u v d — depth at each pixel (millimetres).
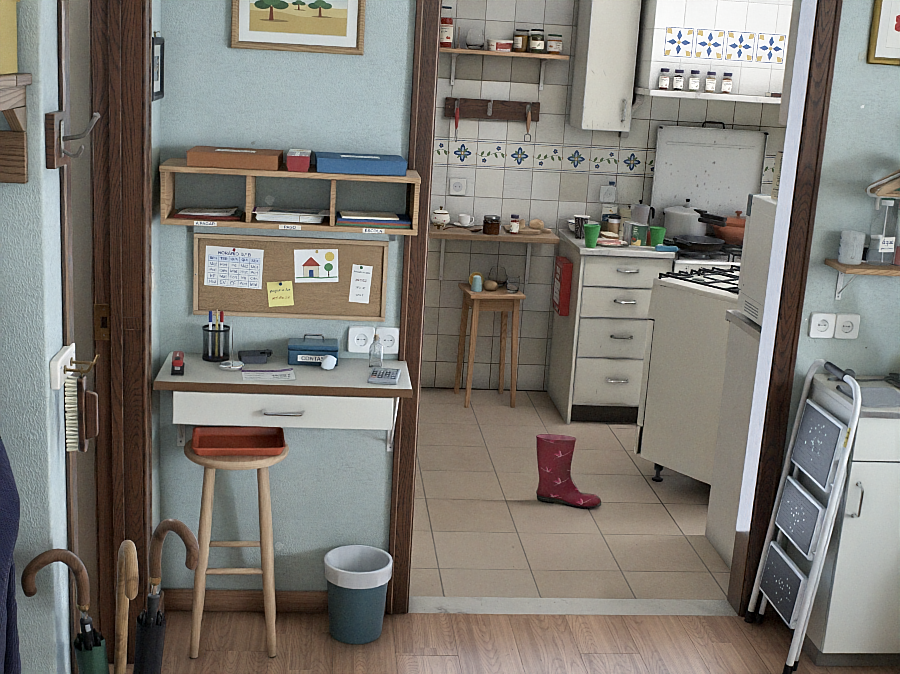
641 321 5832
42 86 2030
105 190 3104
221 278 3529
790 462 3803
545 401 6306
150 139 3138
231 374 3382
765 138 6221
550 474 4855
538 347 6424
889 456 3463
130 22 3005
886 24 3525
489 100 6048
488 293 6009
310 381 3361
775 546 3797
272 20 3363
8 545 1832
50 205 2123
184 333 3572
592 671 3568
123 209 3120
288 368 3479
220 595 3779
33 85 2022
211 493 3417
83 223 3203
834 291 3728
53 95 2112
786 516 3740
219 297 3544
